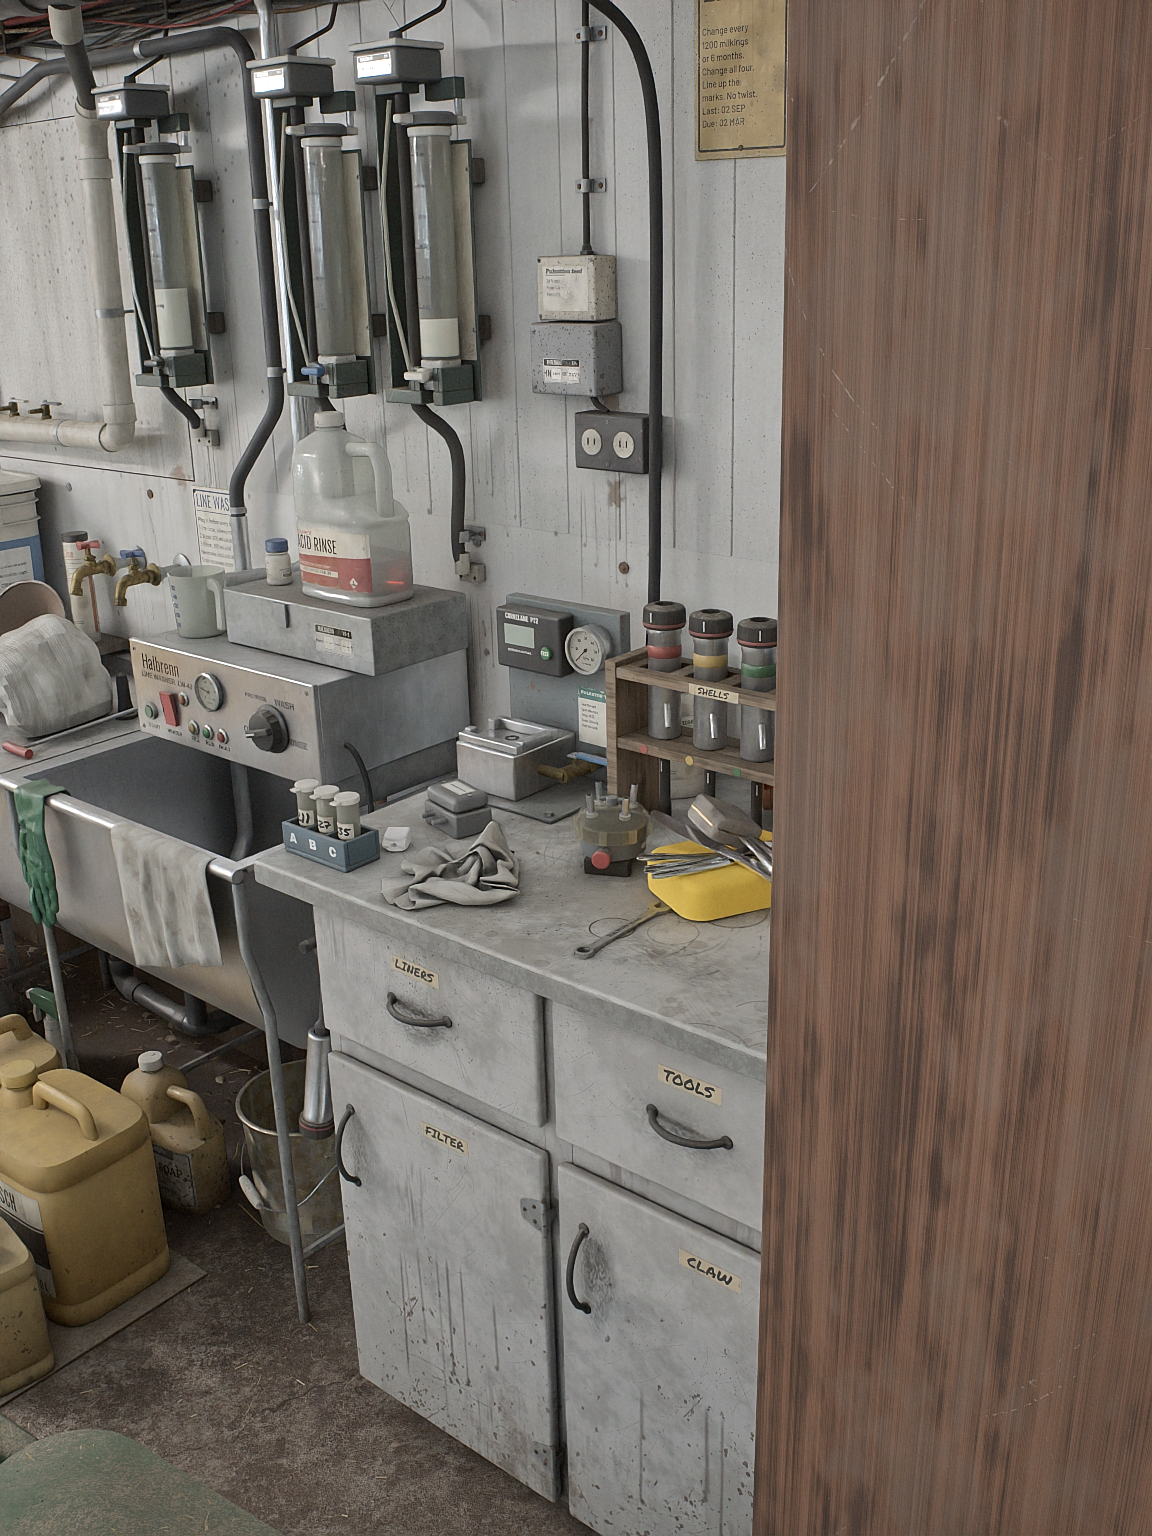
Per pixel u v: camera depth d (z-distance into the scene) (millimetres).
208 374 2662
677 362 2072
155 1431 2256
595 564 2277
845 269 503
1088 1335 549
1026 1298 566
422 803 2127
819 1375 661
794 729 573
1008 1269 568
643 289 2073
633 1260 1721
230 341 2696
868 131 482
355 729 2326
